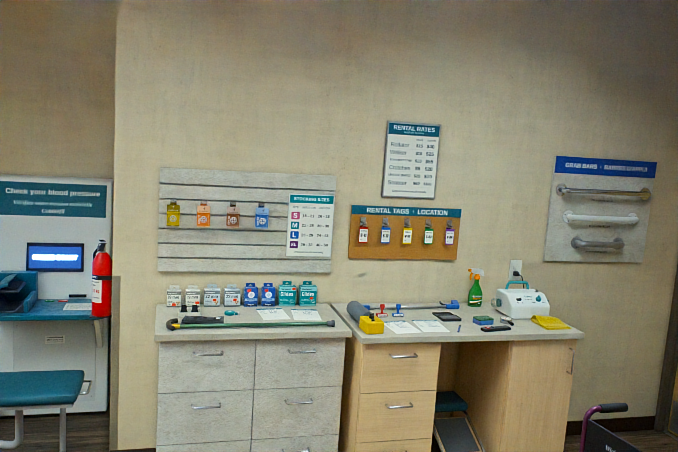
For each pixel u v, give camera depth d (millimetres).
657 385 4232
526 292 3545
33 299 3640
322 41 3297
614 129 3837
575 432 4112
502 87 3602
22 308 3491
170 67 3123
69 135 3927
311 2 3252
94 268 3343
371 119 3431
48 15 3794
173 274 3285
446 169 3591
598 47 3722
